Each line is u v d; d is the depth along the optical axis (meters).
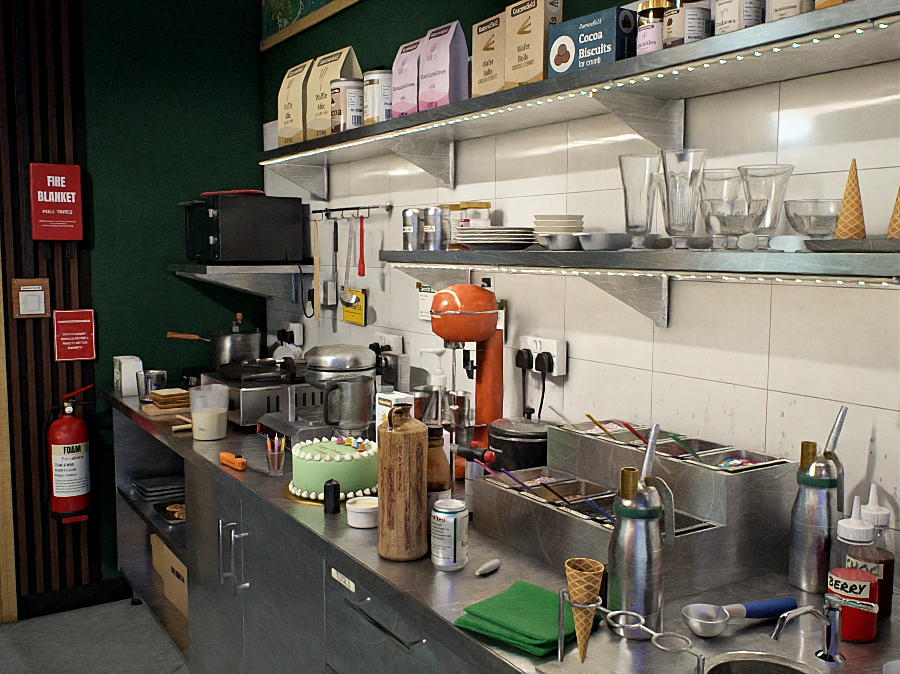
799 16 1.255
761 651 1.238
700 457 1.588
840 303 1.530
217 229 3.245
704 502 1.507
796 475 1.476
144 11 3.518
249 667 2.195
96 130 3.461
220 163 3.733
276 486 2.087
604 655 1.224
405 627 1.488
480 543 1.688
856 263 1.200
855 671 1.181
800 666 1.194
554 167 2.168
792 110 1.592
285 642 1.973
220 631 2.387
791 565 1.476
